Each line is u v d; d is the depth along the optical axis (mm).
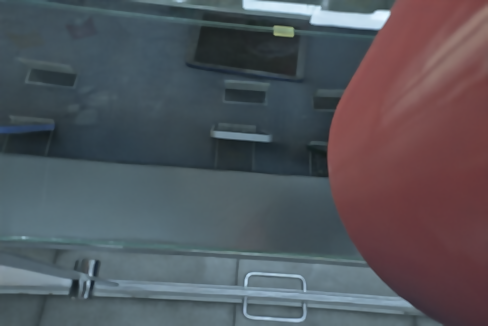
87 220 170
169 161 650
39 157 178
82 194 174
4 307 1006
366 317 1064
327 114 706
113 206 173
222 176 182
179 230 171
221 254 178
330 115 706
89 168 178
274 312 1048
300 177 185
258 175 183
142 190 176
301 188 183
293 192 182
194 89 703
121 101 683
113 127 664
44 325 998
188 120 680
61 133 652
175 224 172
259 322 1037
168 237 170
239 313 1041
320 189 183
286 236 174
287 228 175
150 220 172
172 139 664
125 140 657
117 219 171
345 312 1063
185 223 173
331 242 175
